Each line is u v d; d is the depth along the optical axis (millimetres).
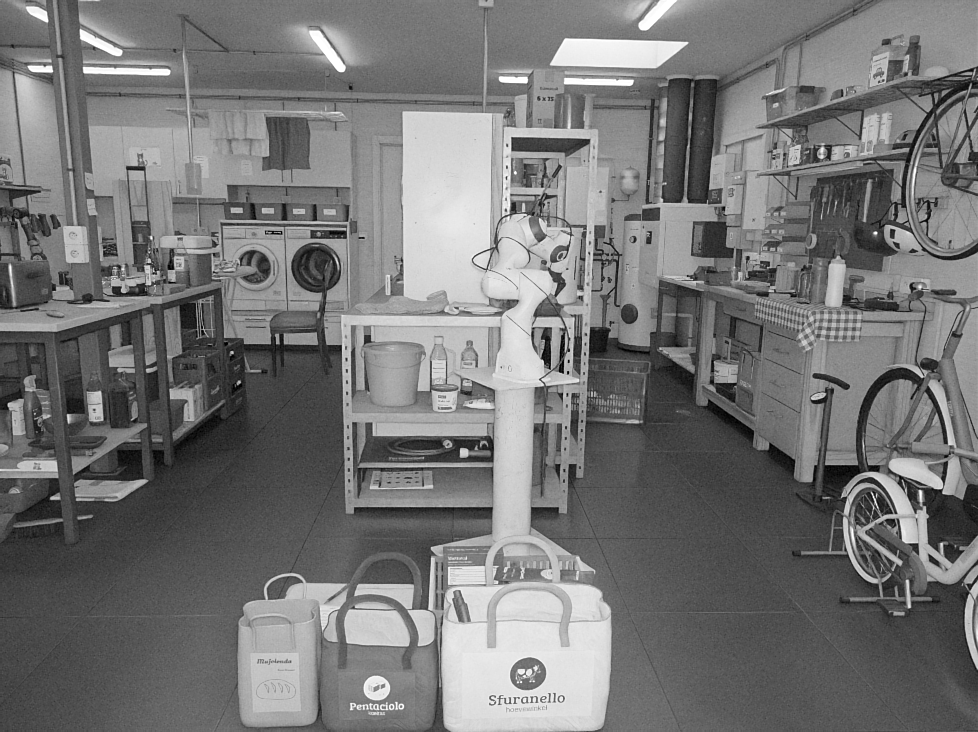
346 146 7285
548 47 5509
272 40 5440
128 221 4577
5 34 5397
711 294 5196
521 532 2772
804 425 3761
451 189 3495
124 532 3067
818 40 4811
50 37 3334
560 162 4552
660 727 1929
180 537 3028
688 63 5967
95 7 4662
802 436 3782
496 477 2755
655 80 6684
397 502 3299
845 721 1965
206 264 4450
